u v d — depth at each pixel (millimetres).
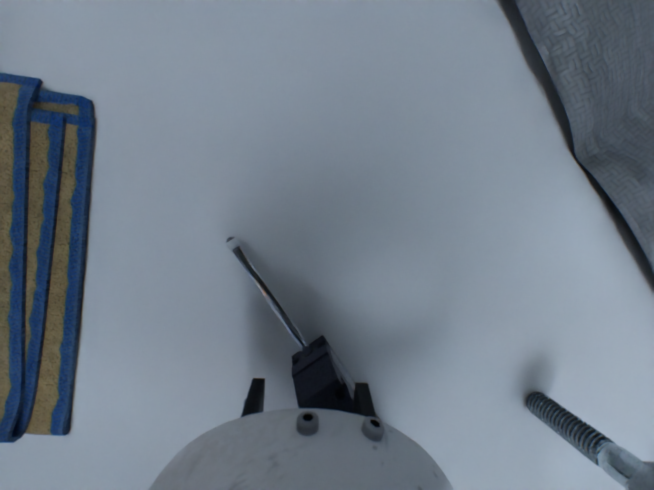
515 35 140
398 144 135
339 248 135
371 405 88
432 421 146
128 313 124
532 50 141
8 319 112
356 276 137
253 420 65
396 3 131
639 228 143
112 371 125
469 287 145
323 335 136
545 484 158
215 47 122
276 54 126
